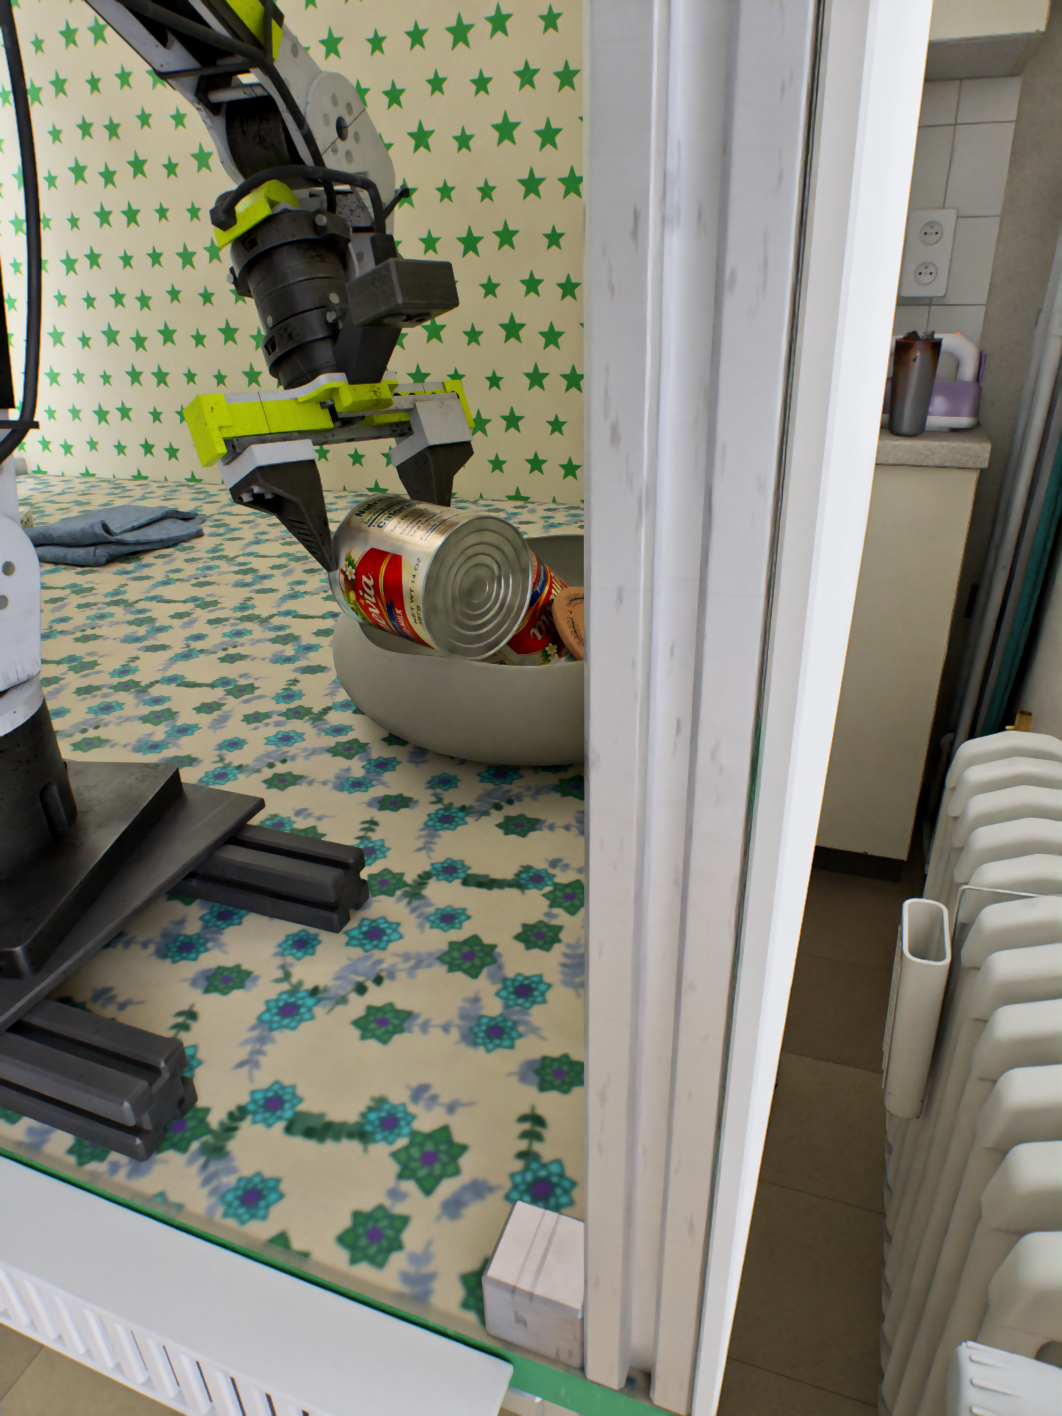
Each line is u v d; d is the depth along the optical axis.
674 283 0.128
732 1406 1.007
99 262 1.259
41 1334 0.299
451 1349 0.256
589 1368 0.241
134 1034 0.323
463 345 1.124
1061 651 1.390
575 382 1.094
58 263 1.284
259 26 0.436
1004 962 0.672
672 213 0.124
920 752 1.653
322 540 0.510
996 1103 0.581
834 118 0.108
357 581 0.508
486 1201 0.294
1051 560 1.544
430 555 0.468
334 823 0.501
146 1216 0.296
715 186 0.121
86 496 1.296
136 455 1.378
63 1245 0.286
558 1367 0.248
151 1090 0.308
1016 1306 0.476
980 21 1.268
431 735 0.515
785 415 0.125
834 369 0.119
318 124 0.484
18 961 0.338
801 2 0.104
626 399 0.131
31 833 0.382
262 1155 0.312
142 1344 0.270
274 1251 0.280
